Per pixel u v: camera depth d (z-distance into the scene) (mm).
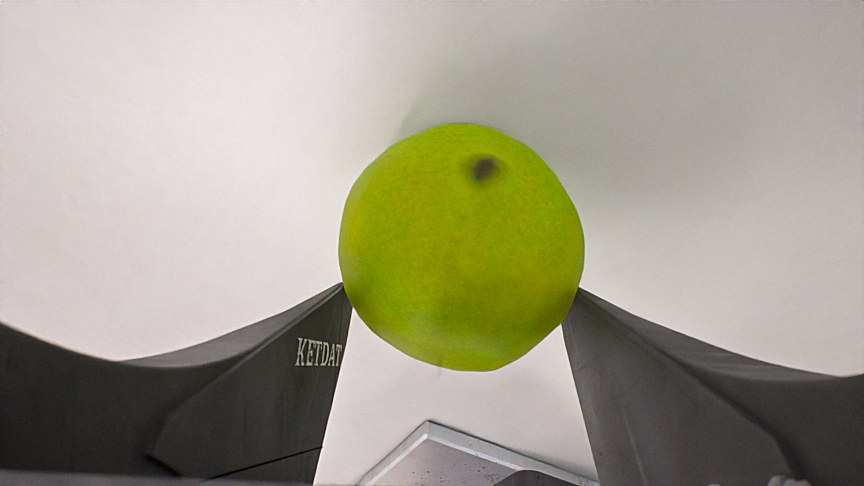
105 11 131
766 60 124
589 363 116
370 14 125
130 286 206
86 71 143
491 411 243
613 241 166
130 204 176
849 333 184
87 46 138
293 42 132
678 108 134
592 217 160
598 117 138
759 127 135
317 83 139
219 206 172
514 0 120
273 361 90
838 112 130
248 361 80
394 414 253
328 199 166
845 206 149
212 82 142
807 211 151
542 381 222
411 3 123
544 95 135
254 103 145
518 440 259
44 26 136
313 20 128
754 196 149
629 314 103
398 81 136
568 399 230
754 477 56
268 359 88
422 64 133
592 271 176
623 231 163
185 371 64
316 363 115
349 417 260
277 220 174
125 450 53
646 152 143
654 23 120
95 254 195
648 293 180
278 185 164
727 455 61
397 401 245
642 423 87
